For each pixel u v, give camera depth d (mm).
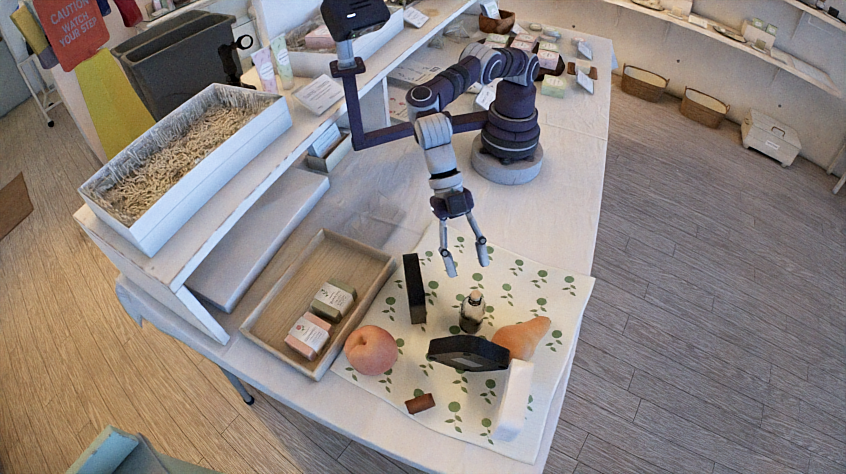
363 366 518
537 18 2925
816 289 1385
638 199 1838
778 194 1870
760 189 1899
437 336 612
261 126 621
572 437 1098
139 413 1111
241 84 761
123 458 391
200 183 534
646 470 990
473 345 478
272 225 744
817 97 1849
